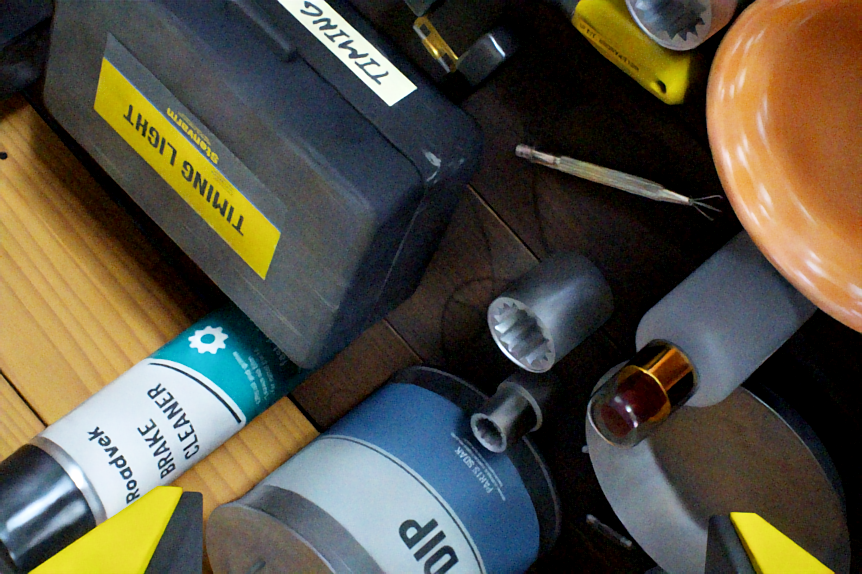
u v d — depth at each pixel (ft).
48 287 3.660
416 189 2.750
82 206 3.774
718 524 0.539
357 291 2.893
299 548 2.981
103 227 3.768
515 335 2.859
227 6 2.817
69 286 3.678
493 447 3.029
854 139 2.289
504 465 3.160
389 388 3.286
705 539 2.920
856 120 2.270
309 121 2.744
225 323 3.380
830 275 2.409
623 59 2.439
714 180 2.555
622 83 2.581
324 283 2.868
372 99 2.800
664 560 2.924
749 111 2.374
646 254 2.738
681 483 2.913
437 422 3.166
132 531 0.501
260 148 2.792
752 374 2.713
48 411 3.535
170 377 3.278
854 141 2.290
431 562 3.042
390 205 2.717
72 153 3.826
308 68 2.800
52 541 3.090
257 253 2.960
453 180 2.841
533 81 2.710
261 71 2.772
